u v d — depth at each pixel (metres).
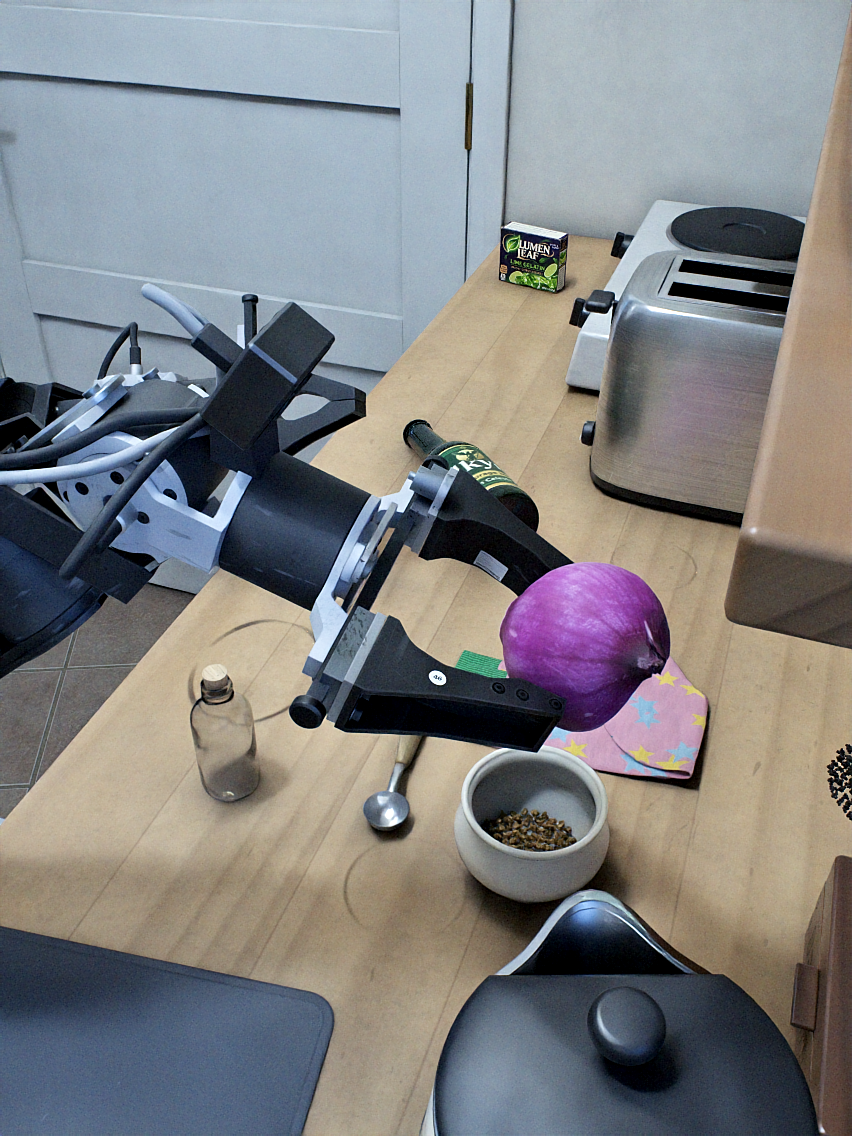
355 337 1.779
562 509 0.971
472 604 0.860
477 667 0.794
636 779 0.712
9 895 0.636
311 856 0.661
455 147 1.535
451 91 1.490
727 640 0.826
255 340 0.378
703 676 0.793
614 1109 0.316
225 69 1.585
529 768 0.665
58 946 0.607
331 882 0.645
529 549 0.474
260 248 1.759
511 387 1.161
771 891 0.641
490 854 0.601
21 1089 0.540
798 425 0.212
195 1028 0.568
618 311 0.903
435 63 1.476
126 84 1.670
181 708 0.764
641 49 1.374
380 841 0.670
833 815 0.688
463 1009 0.348
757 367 0.859
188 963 0.601
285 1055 0.556
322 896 0.637
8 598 0.447
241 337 0.815
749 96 1.362
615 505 0.976
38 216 1.875
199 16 1.566
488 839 0.595
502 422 1.099
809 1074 0.501
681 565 0.904
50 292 1.947
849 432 0.210
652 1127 0.312
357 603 0.423
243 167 1.684
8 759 1.917
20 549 0.439
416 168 1.573
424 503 0.476
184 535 0.421
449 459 0.923
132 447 0.408
